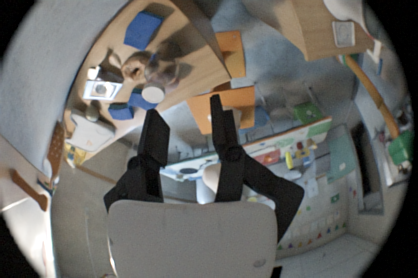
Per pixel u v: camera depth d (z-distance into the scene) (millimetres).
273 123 1949
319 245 1423
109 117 544
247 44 988
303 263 1098
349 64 573
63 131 411
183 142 2386
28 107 61
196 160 1729
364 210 650
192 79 413
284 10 252
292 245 1933
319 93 1338
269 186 66
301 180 2633
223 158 76
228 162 74
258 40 936
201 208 60
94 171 1609
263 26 805
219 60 356
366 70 482
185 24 260
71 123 552
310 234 1801
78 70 325
